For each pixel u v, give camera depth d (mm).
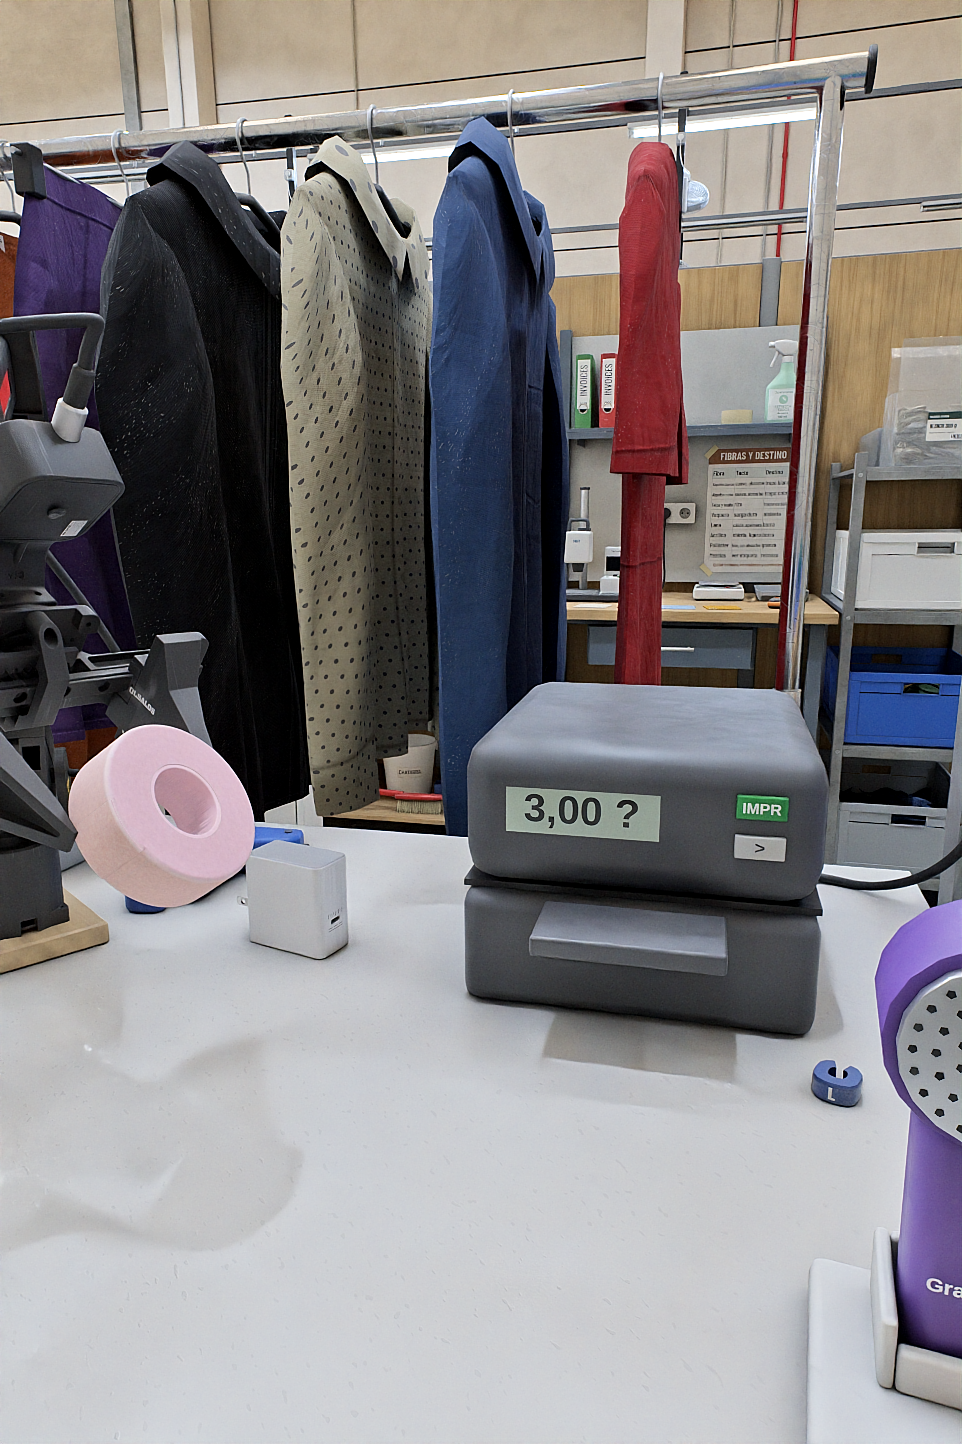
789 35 11188
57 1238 390
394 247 1016
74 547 1032
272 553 1127
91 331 357
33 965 622
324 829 883
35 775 356
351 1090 485
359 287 975
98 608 1069
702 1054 515
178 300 908
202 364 925
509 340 986
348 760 981
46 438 368
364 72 12325
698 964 479
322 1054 517
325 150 942
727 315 3265
